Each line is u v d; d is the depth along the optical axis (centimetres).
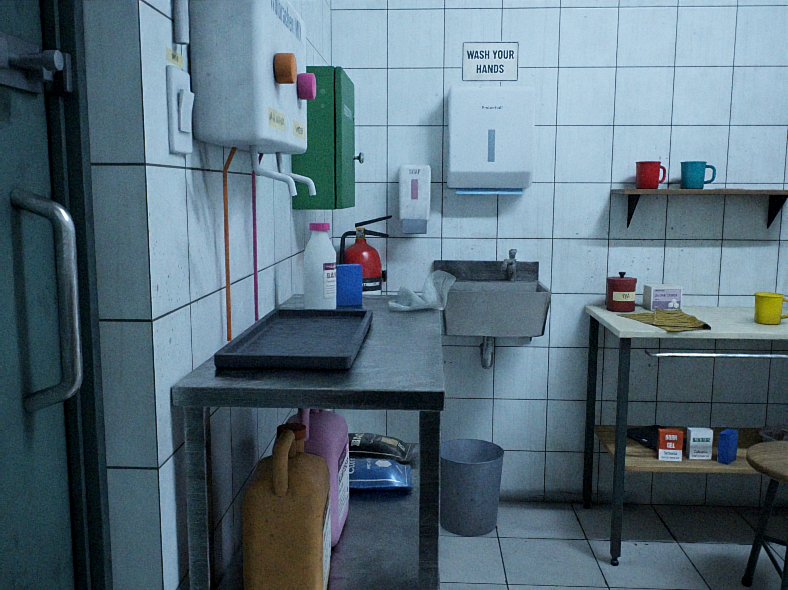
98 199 92.7
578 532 252.3
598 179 259.8
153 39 93.8
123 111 91.0
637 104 255.6
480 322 235.9
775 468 188.2
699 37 251.5
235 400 100.6
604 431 261.1
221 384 101.5
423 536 102.4
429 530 102.2
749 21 250.0
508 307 234.0
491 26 254.6
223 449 127.9
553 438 273.6
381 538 141.4
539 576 223.3
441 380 104.1
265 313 159.5
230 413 132.2
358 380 103.9
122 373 95.7
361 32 257.2
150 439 96.7
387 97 259.8
